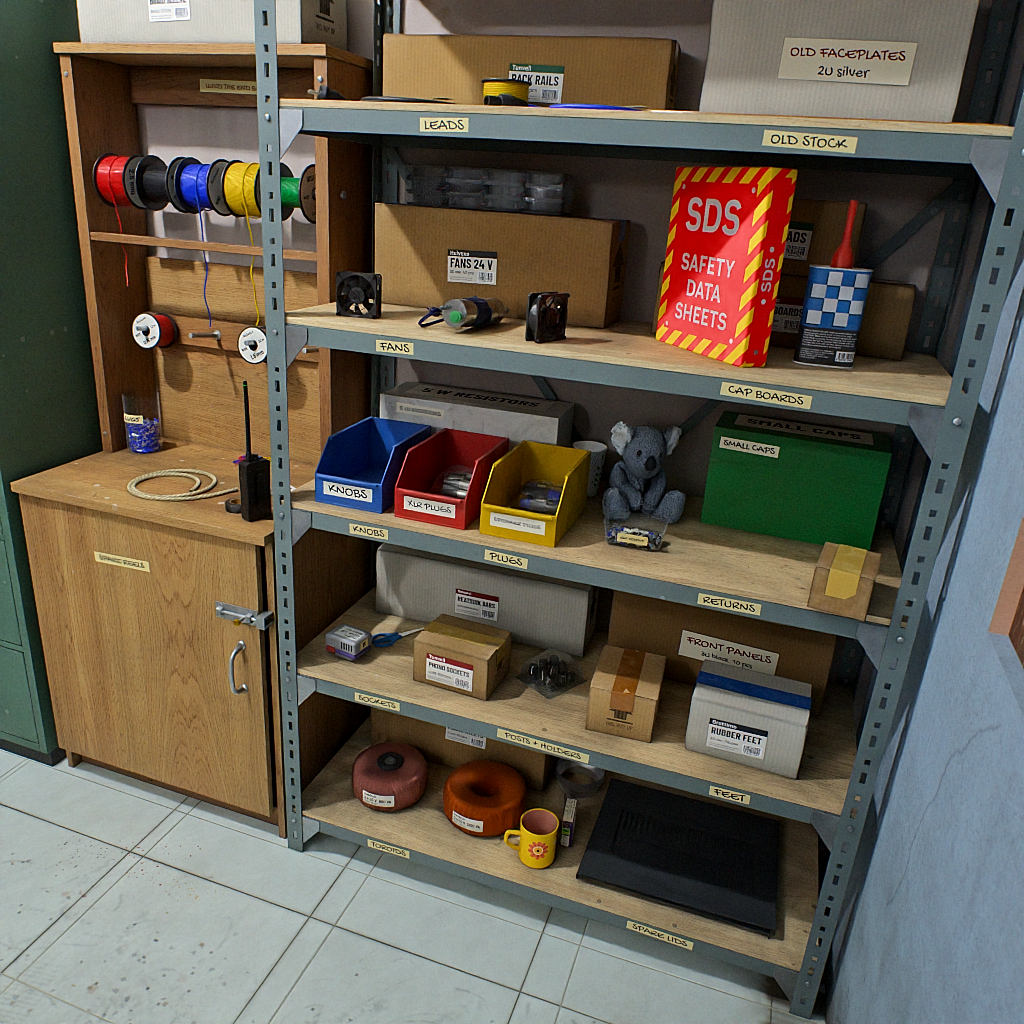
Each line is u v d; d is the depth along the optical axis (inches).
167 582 74.43
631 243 70.29
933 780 47.97
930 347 64.89
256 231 81.55
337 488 66.48
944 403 49.21
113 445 85.88
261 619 71.33
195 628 75.11
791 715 62.12
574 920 74.47
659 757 64.31
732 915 68.45
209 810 84.44
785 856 76.67
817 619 55.98
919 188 62.15
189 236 84.22
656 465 67.03
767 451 64.84
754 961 66.75
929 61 52.55
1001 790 36.51
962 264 62.81
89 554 76.58
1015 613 41.86
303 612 77.17
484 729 68.20
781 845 77.97
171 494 76.08
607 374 55.37
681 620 72.50
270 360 63.44
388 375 81.27
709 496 67.69
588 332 63.91
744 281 52.96
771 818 81.36
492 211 68.50
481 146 71.14
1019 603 41.53
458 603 79.76
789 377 52.02
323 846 80.89
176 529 72.06
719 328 55.66
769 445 64.64
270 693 98.06
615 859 73.52
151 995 64.98
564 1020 65.30
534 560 61.66
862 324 60.73
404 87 66.45
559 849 75.80
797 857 76.64
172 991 65.42
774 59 55.58
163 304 86.51
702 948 68.05
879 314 60.18
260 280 81.83
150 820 82.58
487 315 61.42
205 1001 64.82
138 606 76.62
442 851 74.68
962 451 49.54
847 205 58.27
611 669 68.26
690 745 65.11
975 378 48.08
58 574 78.82
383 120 54.86
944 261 63.14
